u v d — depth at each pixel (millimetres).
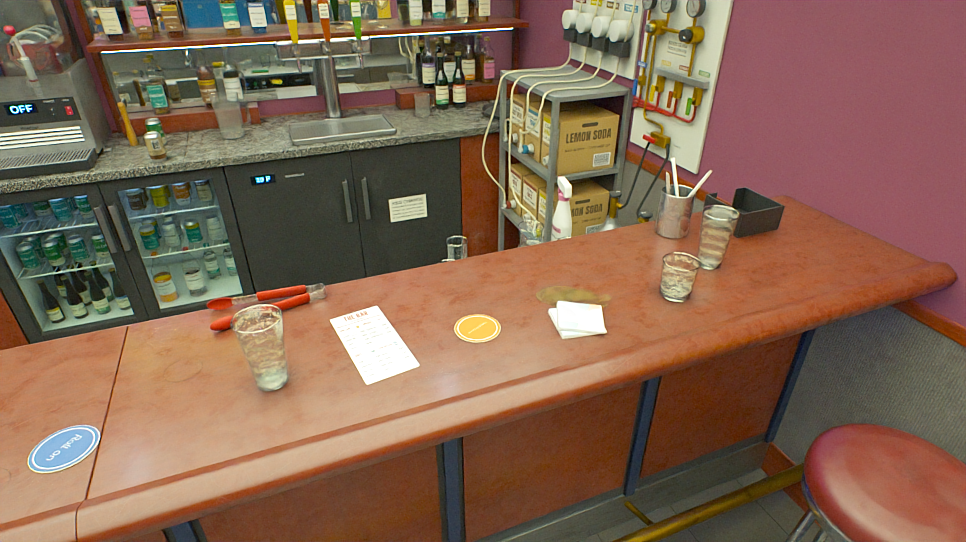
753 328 1189
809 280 1368
